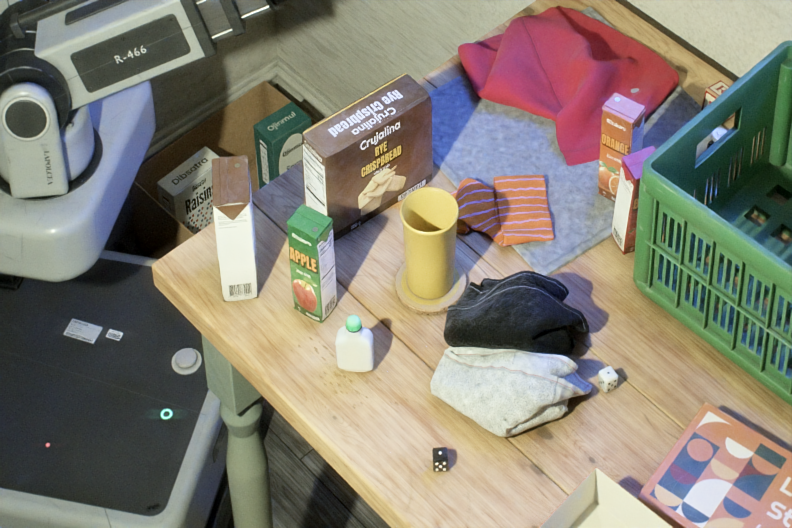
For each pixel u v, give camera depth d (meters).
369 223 2.203
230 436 2.300
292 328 2.082
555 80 2.366
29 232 2.368
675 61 2.419
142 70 2.339
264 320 2.091
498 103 2.344
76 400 2.661
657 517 1.828
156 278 2.161
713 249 1.974
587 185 2.242
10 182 2.367
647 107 2.320
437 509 1.898
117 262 2.862
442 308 2.093
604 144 2.179
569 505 1.856
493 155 2.282
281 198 2.236
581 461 1.942
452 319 2.019
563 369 1.970
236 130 3.354
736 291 2.101
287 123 3.196
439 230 2.114
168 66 2.342
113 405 2.654
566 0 2.515
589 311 2.097
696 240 1.996
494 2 2.799
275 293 2.121
